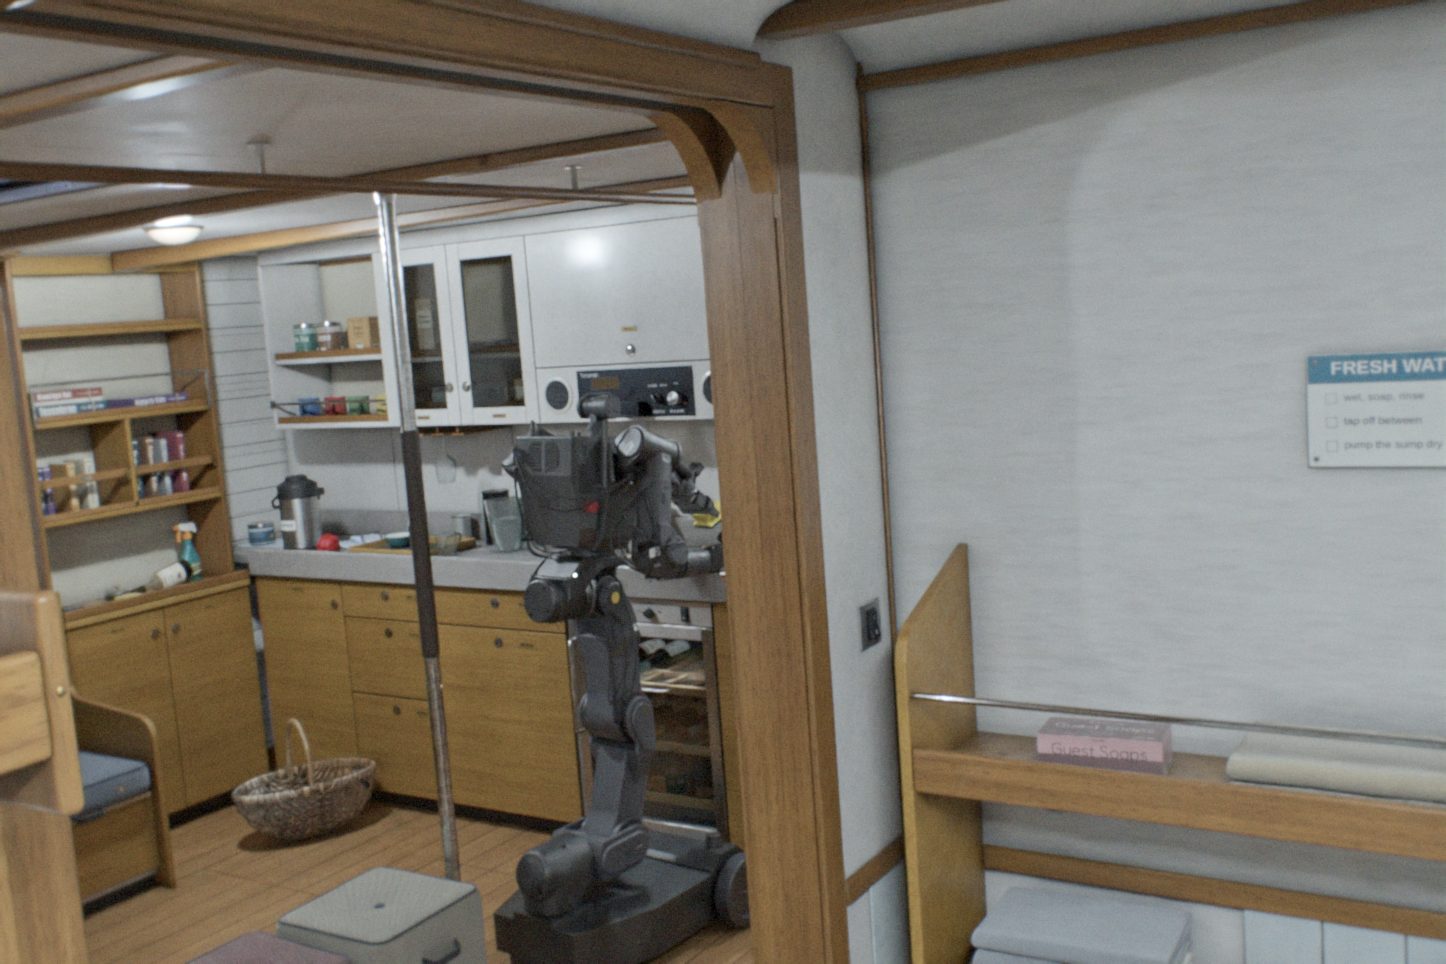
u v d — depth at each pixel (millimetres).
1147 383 1751
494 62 1266
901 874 2004
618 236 4426
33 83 1781
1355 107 1585
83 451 5072
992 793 1703
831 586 1825
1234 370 1693
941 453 1911
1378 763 1532
